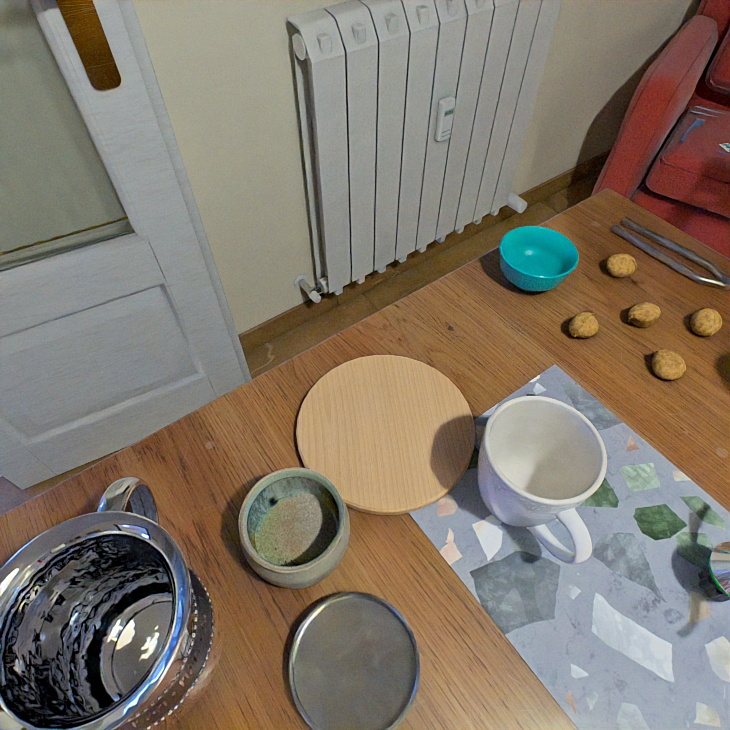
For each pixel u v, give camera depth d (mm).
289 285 1457
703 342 583
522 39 1220
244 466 489
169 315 1091
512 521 418
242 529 395
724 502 468
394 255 1496
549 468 459
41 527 453
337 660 388
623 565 433
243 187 1145
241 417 521
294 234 1335
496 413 405
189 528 452
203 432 511
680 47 1444
